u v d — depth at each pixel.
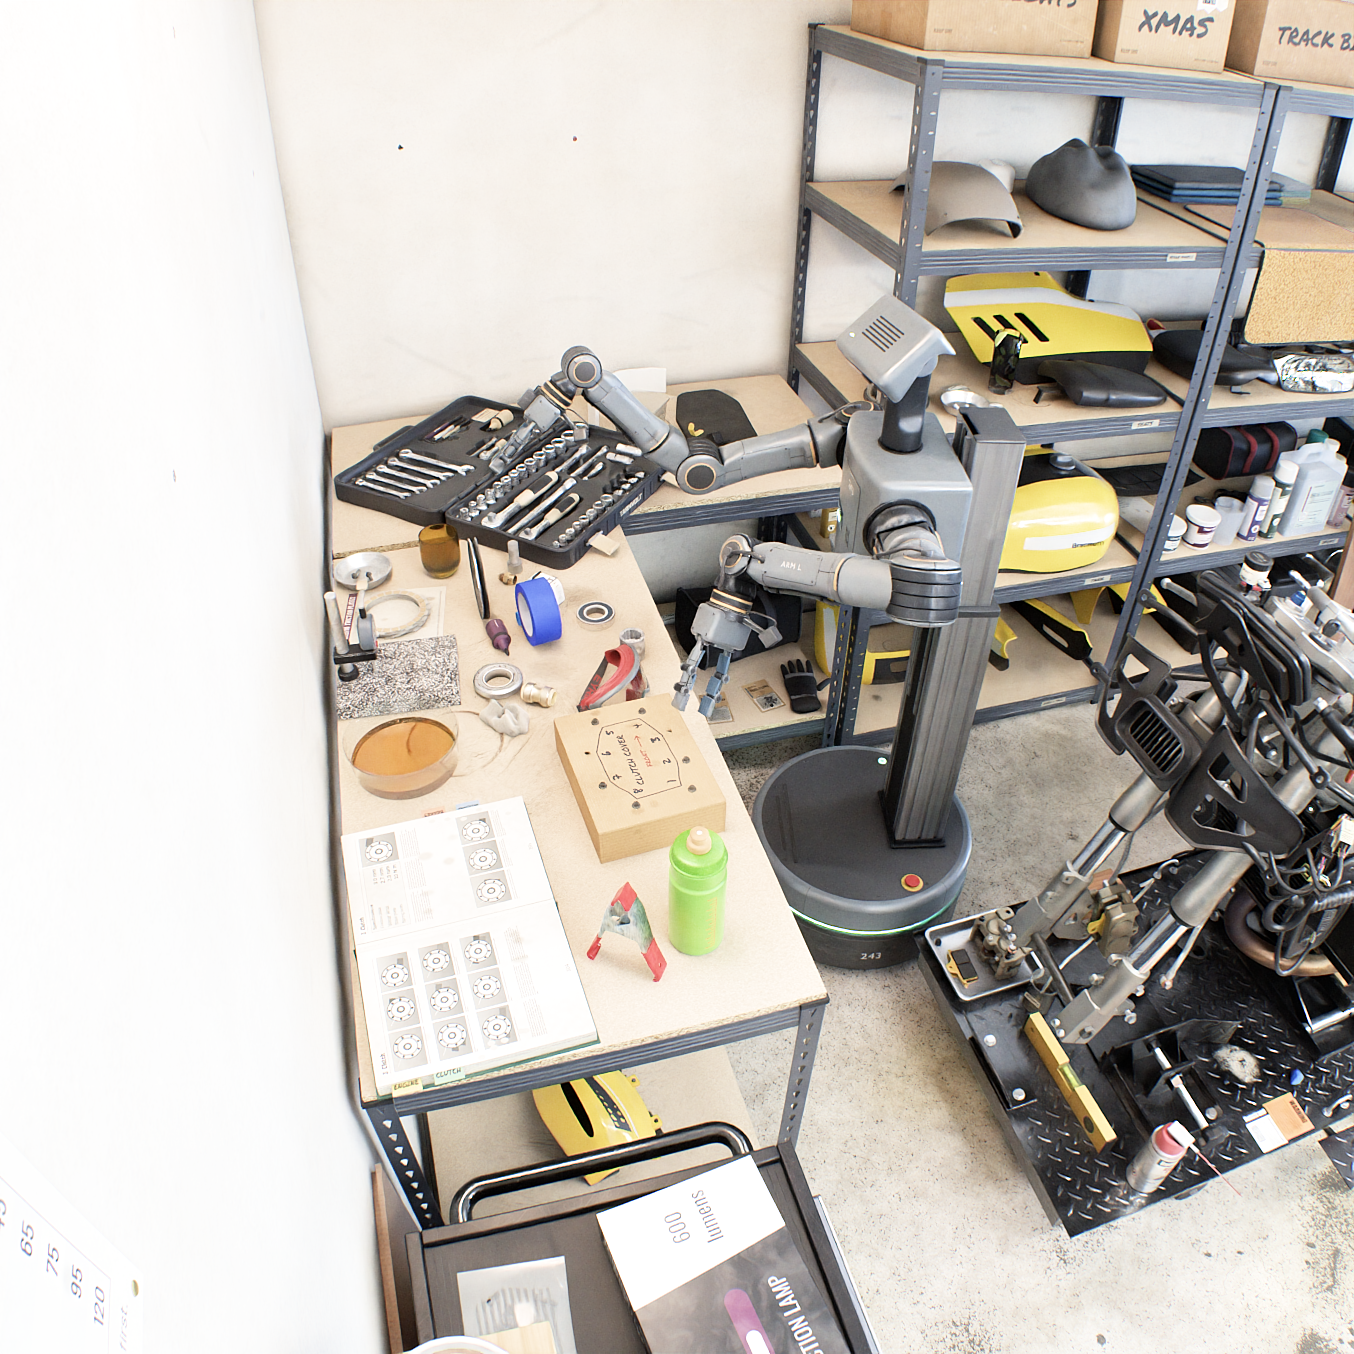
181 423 0.942
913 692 2.160
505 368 2.587
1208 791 1.309
